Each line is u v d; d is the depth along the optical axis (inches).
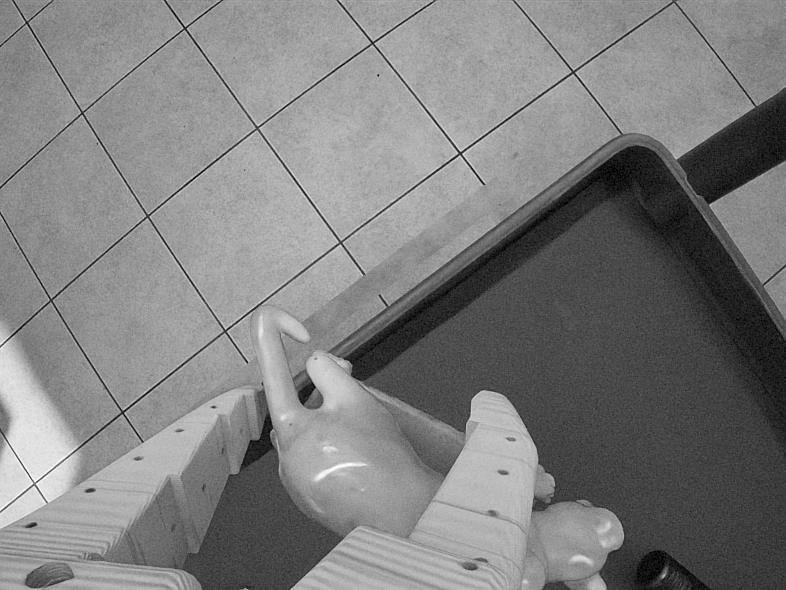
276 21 41.03
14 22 41.93
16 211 41.60
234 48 41.12
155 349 40.98
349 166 40.64
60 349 41.28
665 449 8.59
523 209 7.55
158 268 41.06
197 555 8.84
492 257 8.88
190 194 41.05
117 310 41.14
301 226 40.71
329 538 8.76
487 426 3.59
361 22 40.78
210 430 3.56
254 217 40.84
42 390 41.30
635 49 40.00
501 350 8.71
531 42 40.29
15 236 41.57
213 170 41.02
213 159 41.02
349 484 3.49
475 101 40.38
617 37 40.08
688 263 8.69
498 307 8.72
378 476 3.57
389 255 40.44
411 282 40.35
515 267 8.72
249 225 40.85
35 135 41.65
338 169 40.67
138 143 41.27
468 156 40.34
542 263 8.71
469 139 40.35
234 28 41.14
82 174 41.42
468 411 8.72
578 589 4.22
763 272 39.39
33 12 41.86
